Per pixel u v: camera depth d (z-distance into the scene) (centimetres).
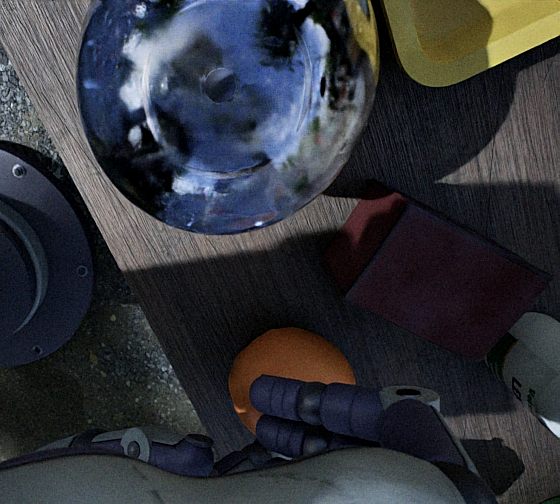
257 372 25.6
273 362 25.3
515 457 31.4
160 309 29.2
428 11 21.5
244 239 26.9
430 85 20.3
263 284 27.9
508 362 25.6
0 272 99.8
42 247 106.4
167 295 28.7
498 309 21.9
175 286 28.4
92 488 7.8
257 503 8.5
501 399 29.7
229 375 27.7
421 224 20.6
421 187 24.9
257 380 18.2
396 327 28.3
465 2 21.2
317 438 17.3
